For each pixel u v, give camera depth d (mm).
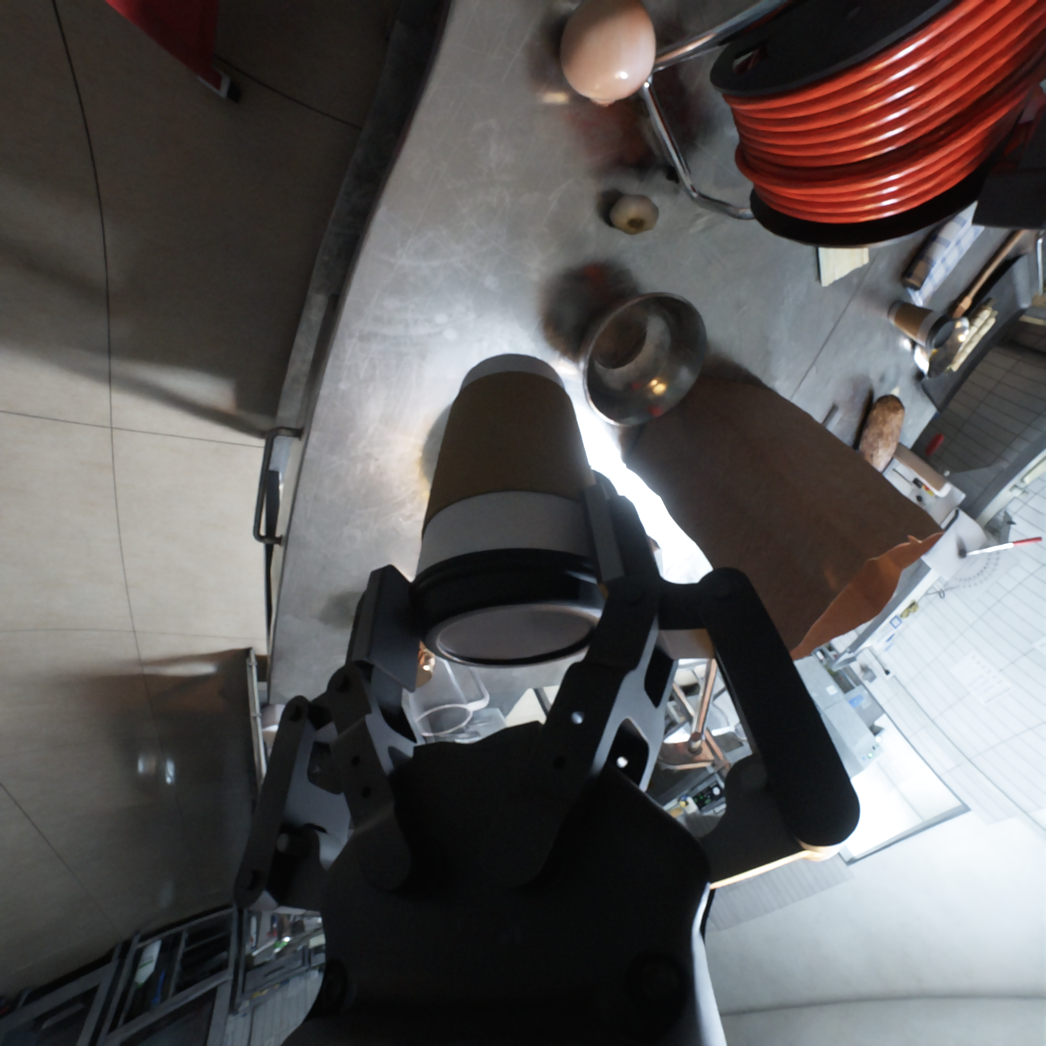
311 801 110
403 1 594
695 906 61
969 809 2292
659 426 657
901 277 676
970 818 2287
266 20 721
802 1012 2808
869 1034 2352
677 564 957
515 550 127
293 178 902
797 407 676
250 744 1925
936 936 2358
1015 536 2273
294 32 741
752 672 82
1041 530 2179
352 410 492
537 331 518
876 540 416
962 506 2063
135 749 1932
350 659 137
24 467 1014
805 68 232
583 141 390
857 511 450
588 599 132
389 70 704
